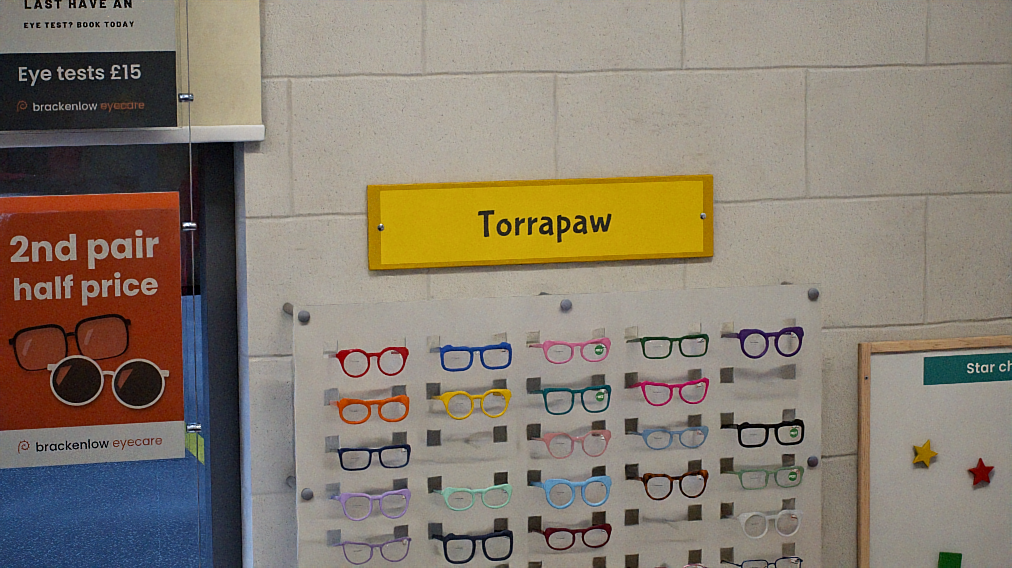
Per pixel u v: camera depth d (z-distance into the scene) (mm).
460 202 4275
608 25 4331
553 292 4350
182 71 4120
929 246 4540
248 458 4249
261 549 4251
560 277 4351
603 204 4347
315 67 4196
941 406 4564
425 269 4283
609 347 4197
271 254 4206
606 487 4220
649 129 4370
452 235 4277
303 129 4201
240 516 4328
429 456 4191
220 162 4258
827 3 4439
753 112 4421
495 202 4293
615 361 4266
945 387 4563
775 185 4446
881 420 4534
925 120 4514
